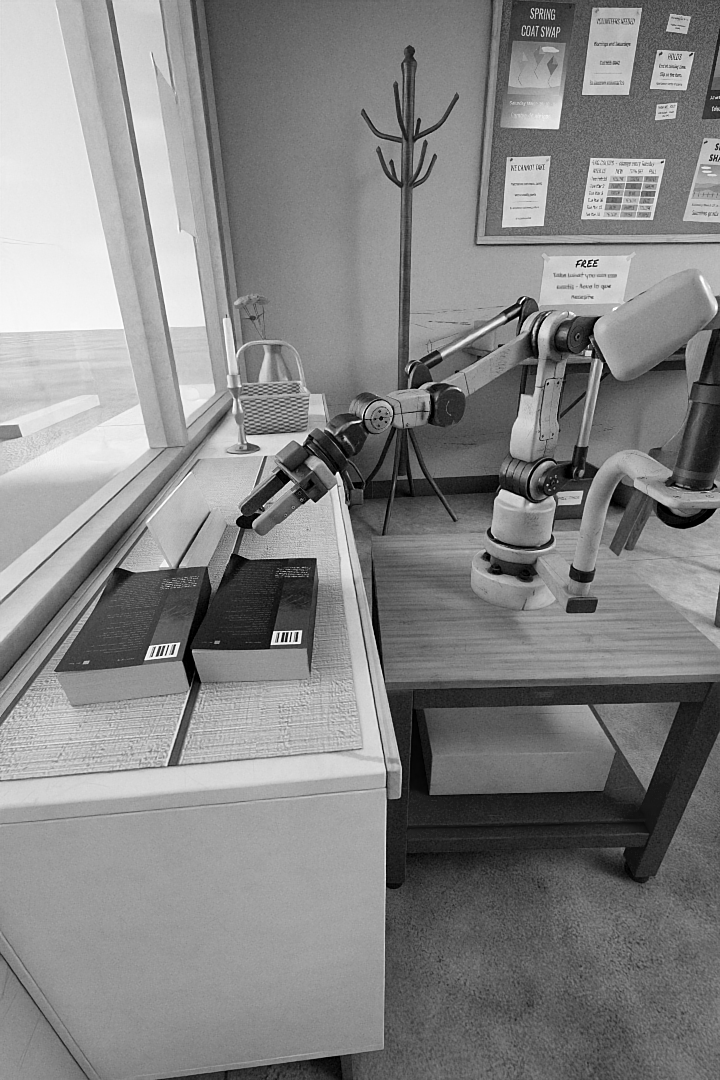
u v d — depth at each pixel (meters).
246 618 0.473
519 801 0.804
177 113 1.423
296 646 0.431
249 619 0.472
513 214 2.038
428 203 2.005
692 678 0.613
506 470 0.718
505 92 1.855
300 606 0.491
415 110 1.866
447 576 0.851
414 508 2.422
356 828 0.382
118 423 4.659
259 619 0.471
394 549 0.954
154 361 1.068
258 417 1.356
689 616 1.522
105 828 0.355
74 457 3.534
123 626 0.466
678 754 0.688
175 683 0.427
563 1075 0.612
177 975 0.456
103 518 0.748
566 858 0.859
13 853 0.358
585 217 2.068
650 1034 0.645
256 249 2.021
